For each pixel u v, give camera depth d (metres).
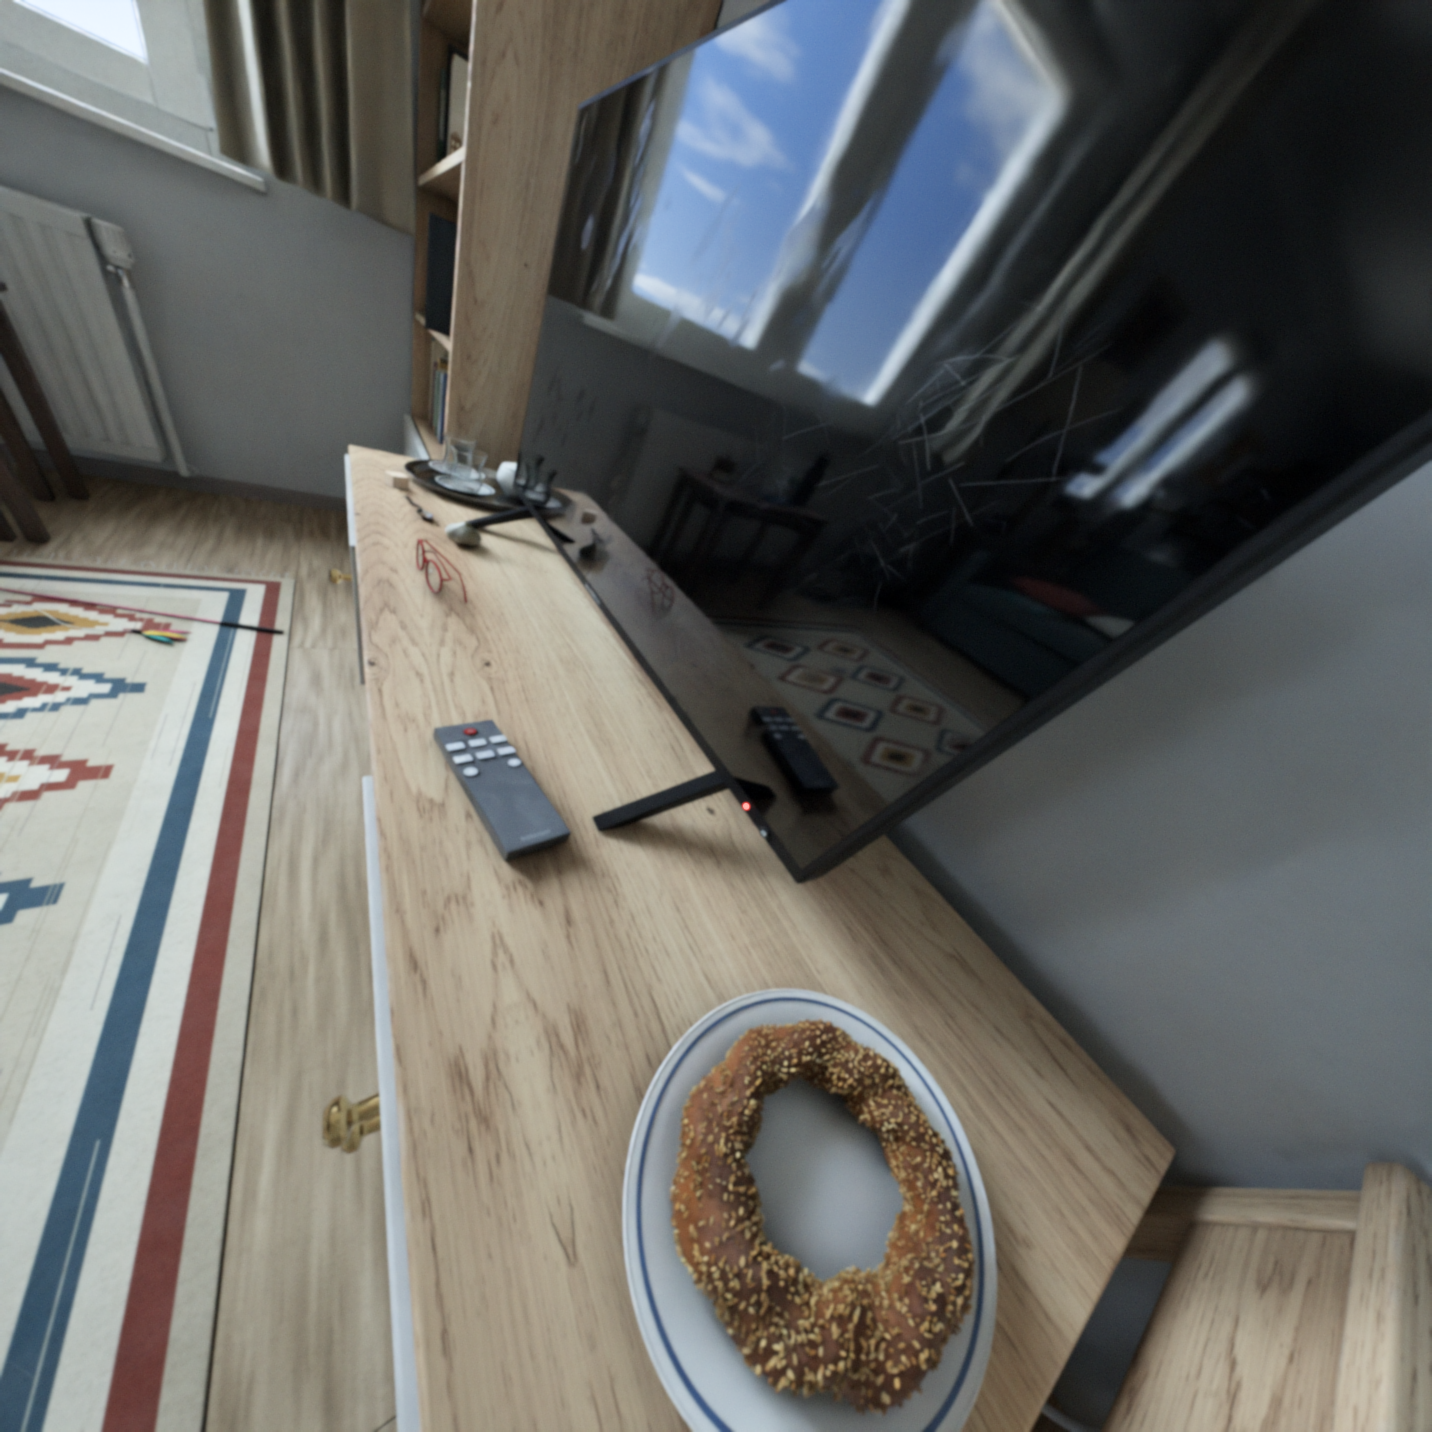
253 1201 0.454
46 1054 0.483
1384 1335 0.205
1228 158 0.160
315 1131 0.501
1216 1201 0.320
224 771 0.778
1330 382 0.146
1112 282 0.186
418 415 1.509
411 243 1.243
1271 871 0.321
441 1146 0.220
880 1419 0.188
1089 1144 0.314
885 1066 0.278
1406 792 0.278
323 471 1.559
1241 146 0.158
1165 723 0.360
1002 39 0.211
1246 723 0.327
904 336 0.255
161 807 0.703
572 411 0.632
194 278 1.155
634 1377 0.187
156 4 0.917
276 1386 0.386
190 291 1.168
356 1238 0.455
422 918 0.295
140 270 1.117
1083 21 0.188
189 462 1.416
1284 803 0.315
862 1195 0.250
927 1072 0.300
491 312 0.882
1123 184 0.182
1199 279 0.167
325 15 0.882
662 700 0.572
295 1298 0.420
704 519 0.409
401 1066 0.238
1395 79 0.134
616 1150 0.238
